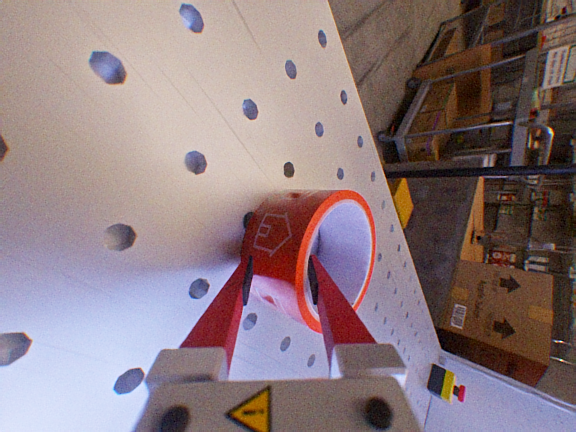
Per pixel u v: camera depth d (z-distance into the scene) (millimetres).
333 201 138
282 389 59
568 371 2774
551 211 3954
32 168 85
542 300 804
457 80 2142
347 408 55
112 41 97
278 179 172
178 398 56
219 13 128
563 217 3813
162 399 56
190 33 119
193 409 54
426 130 1734
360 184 261
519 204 4248
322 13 188
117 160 103
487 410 638
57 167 90
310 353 224
